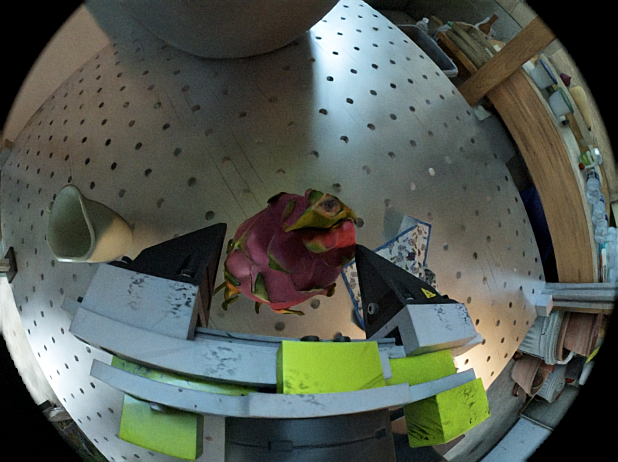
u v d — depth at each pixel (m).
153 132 0.269
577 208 0.427
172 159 0.269
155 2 0.117
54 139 0.238
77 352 0.209
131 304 0.058
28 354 0.657
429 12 1.259
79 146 0.248
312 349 0.056
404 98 0.329
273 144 0.289
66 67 0.223
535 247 0.344
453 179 0.322
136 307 0.058
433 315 0.089
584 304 0.203
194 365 0.052
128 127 0.264
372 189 0.299
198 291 0.073
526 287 0.328
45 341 0.194
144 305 0.060
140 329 0.053
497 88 0.562
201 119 0.280
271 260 0.119
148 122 0.270
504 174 0.348
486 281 0.311
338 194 0.292
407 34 0.665
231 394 0.056
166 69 0.283
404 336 0.086
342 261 0.124
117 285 0.061
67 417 0.486
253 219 0.150
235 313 0.259
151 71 0.279
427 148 0.321
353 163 0.300
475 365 0.292
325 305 0.273
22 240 0.207
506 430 1.096
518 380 1.027
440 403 0.054
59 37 0.142
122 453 0.186
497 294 0.312
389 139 0.313
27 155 0.220
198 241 0.104
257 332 0.259
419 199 0.307
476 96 0.653
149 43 0.285
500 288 0.315
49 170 0.232
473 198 0.324
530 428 0.866
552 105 0.408
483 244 0.317
